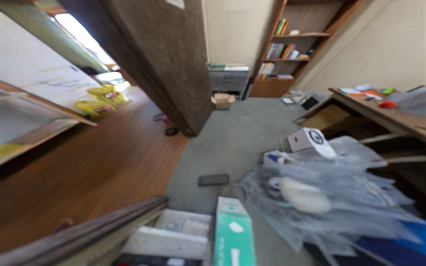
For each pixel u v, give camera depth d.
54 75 1.370
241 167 0.996
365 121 0.920
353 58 1.304
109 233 0.371
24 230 0.686
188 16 0.564
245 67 1.622
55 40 2.734
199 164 1.028
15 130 1.140
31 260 0.233
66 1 0.276
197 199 0.802
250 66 1.792
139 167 1.016
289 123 1.498
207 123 1.533
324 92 1.643
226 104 1.736
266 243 0.623
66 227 0.694
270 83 1.800
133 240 0.446
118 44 0.358
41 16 2.230
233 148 1.172
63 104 1.473
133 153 1.145
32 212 0.759
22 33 1.132
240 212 0.525
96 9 0.285
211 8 1.200
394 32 0.993
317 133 0.842
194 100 0.935
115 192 0.850
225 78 1.603
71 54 3.064
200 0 0.629
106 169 1.006
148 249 0.426
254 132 1.367
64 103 1.481
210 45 1.554
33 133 1.171
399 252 0.343
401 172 0.867
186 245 0.432
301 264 0.563
